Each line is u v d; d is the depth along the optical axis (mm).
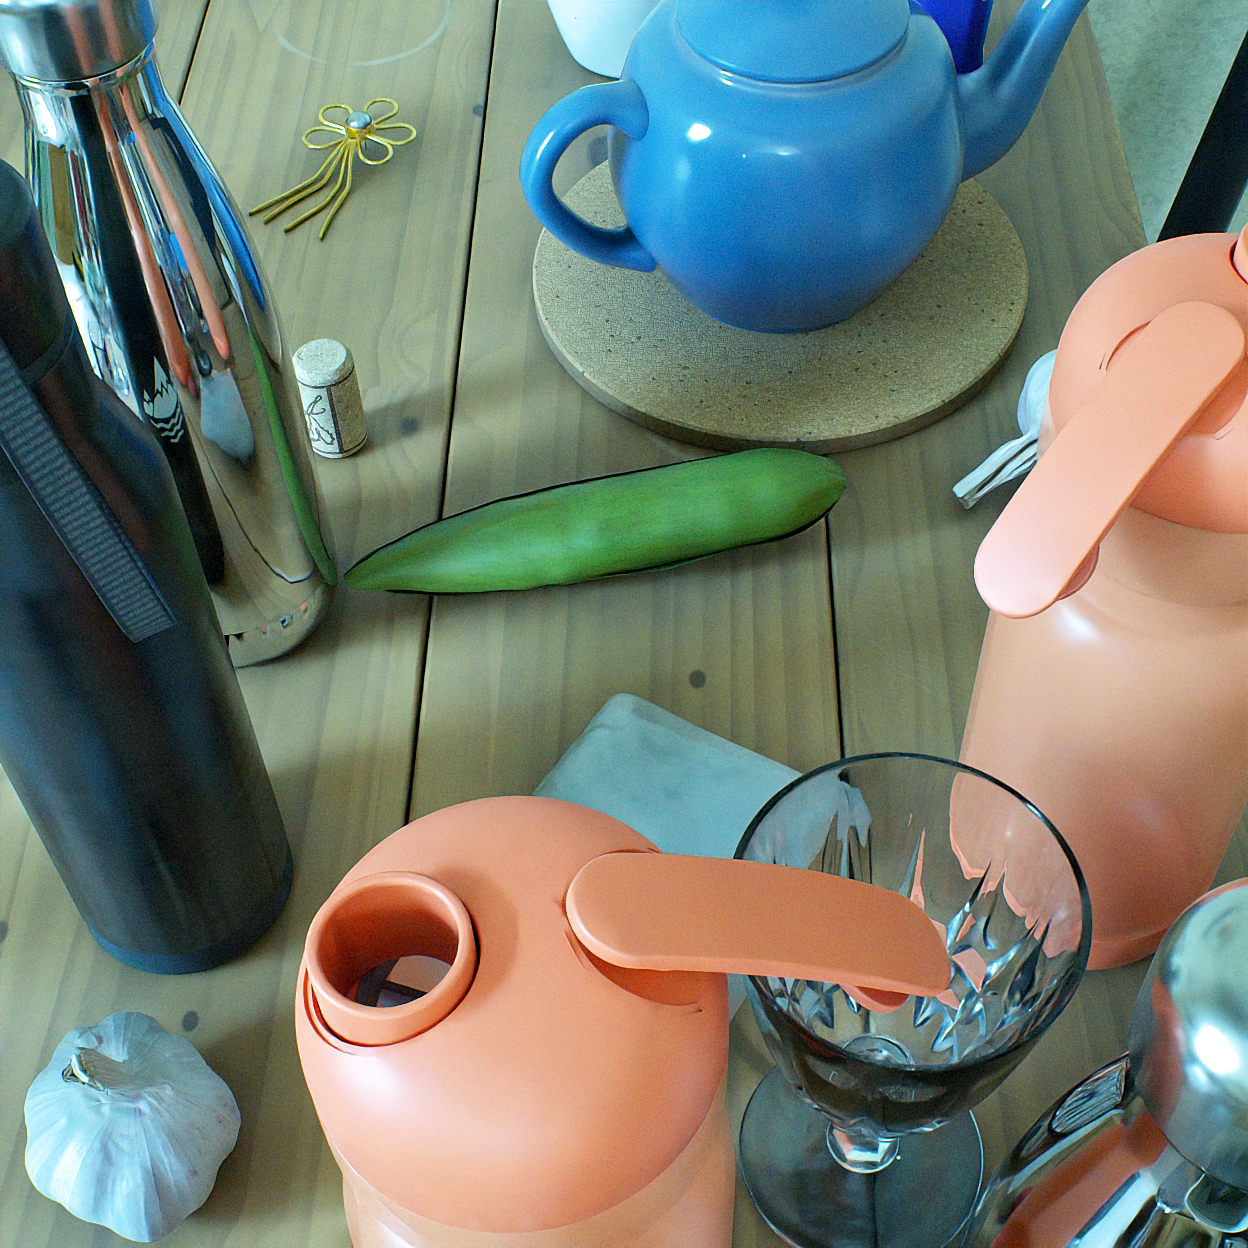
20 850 576
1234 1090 249
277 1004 540
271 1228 497
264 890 538
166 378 508
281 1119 517
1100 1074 311
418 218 770
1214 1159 261
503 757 594
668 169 640
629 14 788
